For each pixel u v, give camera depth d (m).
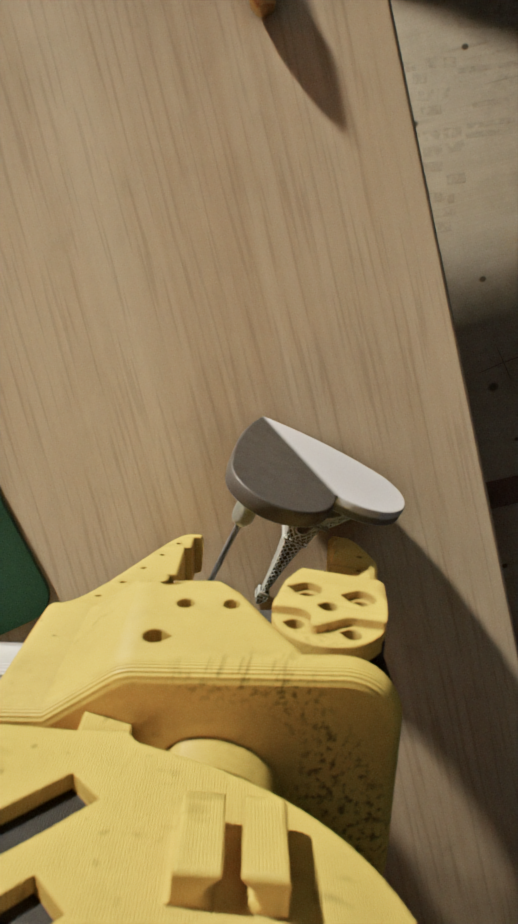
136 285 0.180
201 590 0.107
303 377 0.184
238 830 0.069
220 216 0.178
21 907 0.061
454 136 0.937
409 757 0.200
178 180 0.176
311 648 0.094
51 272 0.179
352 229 0.179
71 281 0.179
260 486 0.143
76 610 0.115
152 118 0.174
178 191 0.177
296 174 0.177
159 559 0.156
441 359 0.184
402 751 0.200
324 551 0.191
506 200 0.950
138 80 0.173
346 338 0.183
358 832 0.093
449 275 0.962
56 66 0.172
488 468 1.002
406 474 0.188
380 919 0.063
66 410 0.184
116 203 0.177
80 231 0.177
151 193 0.177
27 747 0.079
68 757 0.078
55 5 0.170
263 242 0.179
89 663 0.091
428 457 0.188
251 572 0.191
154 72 0.173
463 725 0.199
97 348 0.182
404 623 0.194
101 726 0.085
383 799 0.091
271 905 0.060
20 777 0.074
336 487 0.160
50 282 0.179
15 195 0.176
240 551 0.190
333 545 0.170
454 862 0.205
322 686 0.085
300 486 0.152
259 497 0.139
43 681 0.094
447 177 0.944
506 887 0.207
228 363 0.183
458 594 0.193
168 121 0.174
